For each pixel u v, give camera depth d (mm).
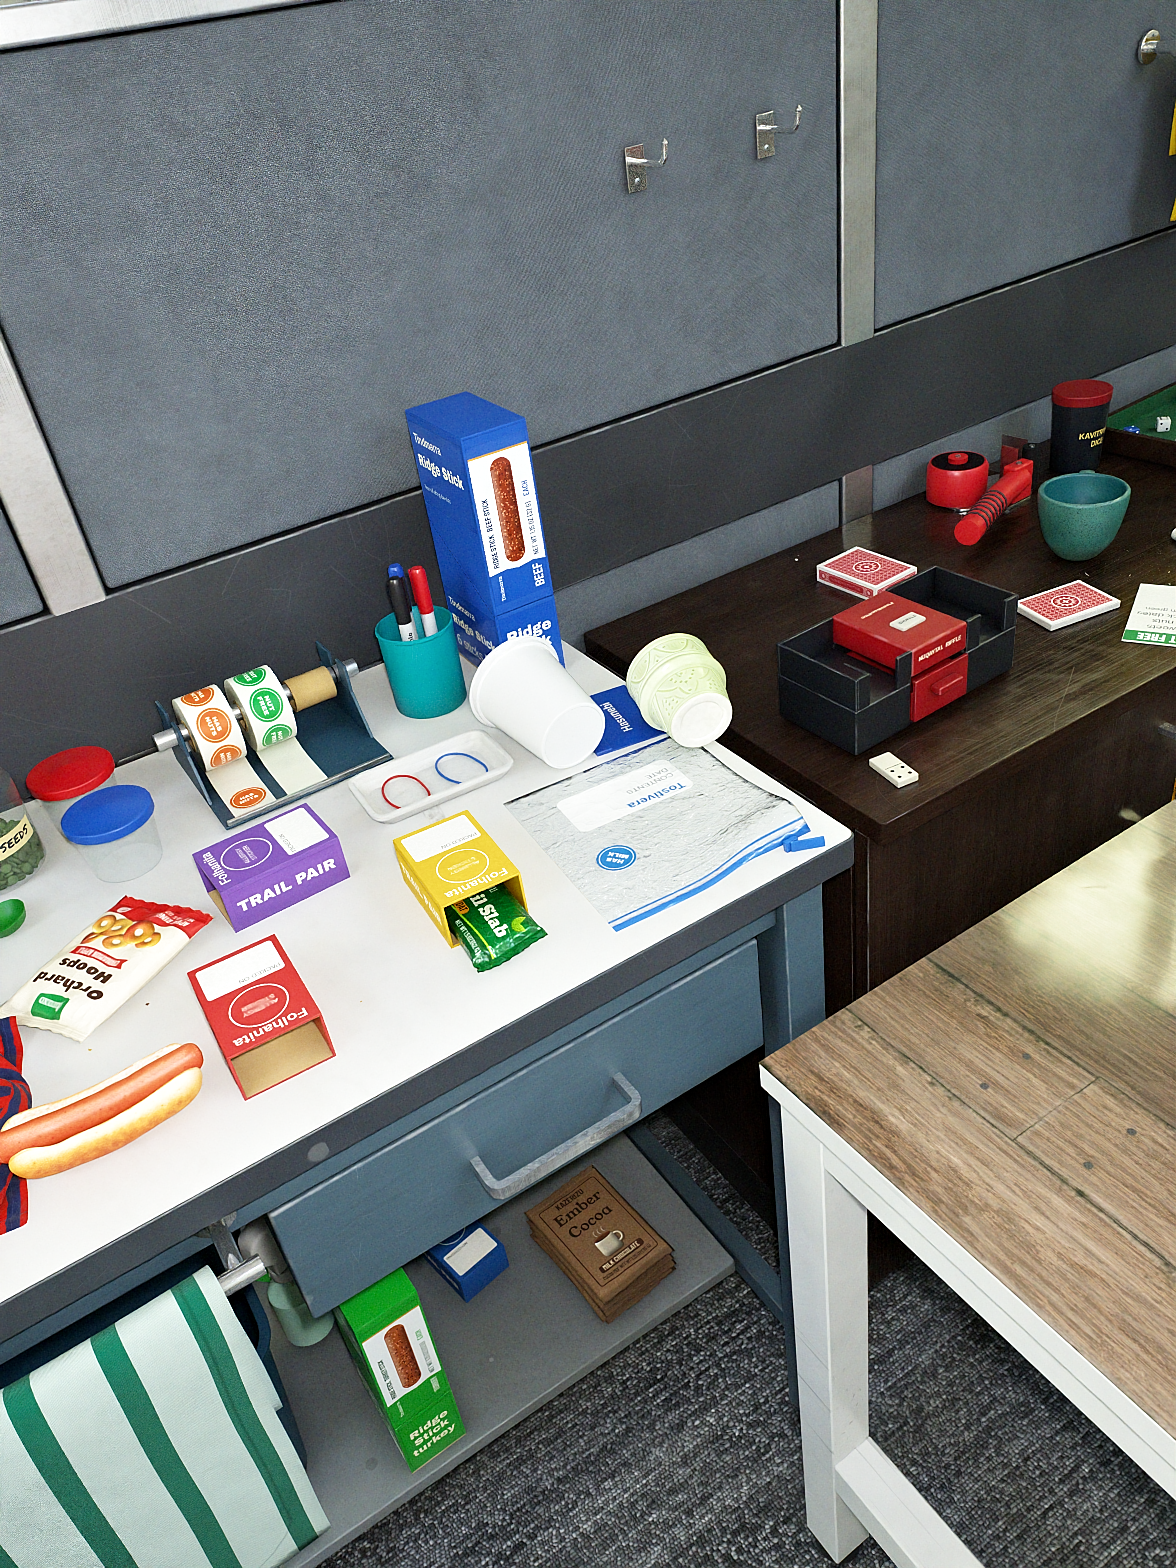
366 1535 1403
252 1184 765
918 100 1345
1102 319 1653
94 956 900
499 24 1075
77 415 1027
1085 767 1222
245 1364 772
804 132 1285
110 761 1070
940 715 1173
